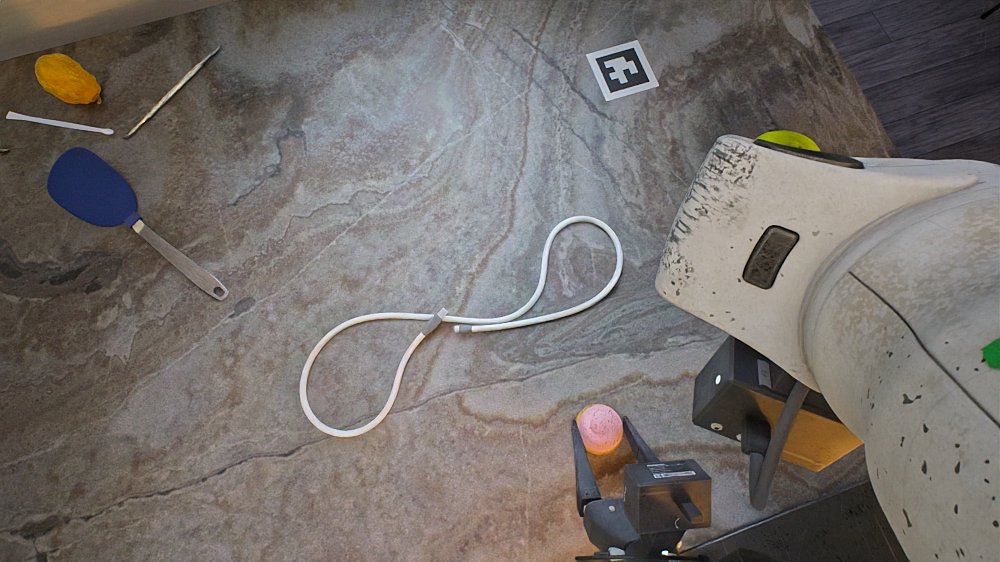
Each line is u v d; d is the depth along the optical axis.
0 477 0.607
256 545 0.588
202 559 0.584
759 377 0.220
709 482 0.387
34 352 0.647
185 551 0.586
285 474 0.609
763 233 0.154
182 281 0.674
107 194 0.692
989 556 0.070
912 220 0.125
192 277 0.666
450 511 0.599
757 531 0.572
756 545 0.568
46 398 0.632
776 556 0.565
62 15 0.781
